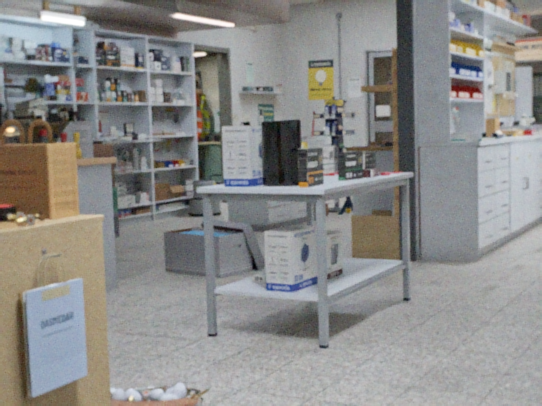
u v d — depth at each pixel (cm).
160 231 883.9
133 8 848.1
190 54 1052.9
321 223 395.1
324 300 398.4
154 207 988.8
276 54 1298.3
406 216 498.3
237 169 418.0
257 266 621.7
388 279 574.3
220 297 529.7
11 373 224.8
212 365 378.2
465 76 668.2
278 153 410.5
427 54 634.5
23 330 226.9
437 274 587.8
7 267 222.8
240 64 1204.2
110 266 563.5
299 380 352.1
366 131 1260.8
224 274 600.0
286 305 500.4
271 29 1282.8
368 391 335.0
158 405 311.1
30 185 250.9
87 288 250.8
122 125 972.0
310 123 1301.6
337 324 449.0
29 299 225.3
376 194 710.3
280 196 404.5
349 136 1273.9
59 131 797.8
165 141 1034.5
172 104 1016.5
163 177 1044.1
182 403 313.1
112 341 426.6
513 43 887.2
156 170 990.8
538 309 470.6
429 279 569.9
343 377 354.5
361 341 412.4
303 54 1295.7
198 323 460.6
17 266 225.9
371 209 713.8
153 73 1013.5
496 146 673.7
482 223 640.4
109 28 949.5
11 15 820.5
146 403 311.2
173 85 1059.0
